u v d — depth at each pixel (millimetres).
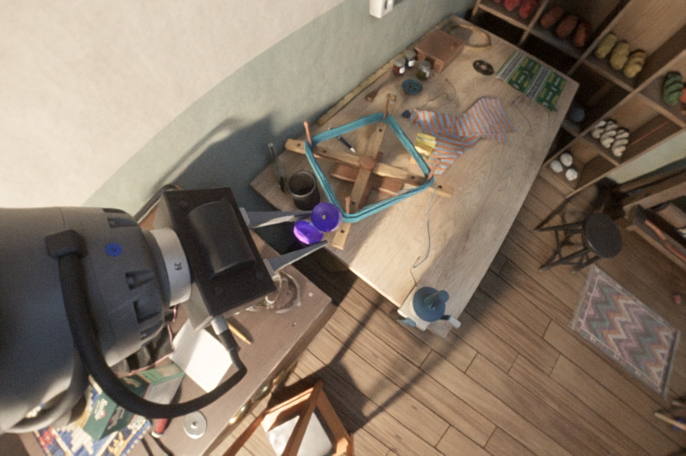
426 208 745
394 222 730
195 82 412
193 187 576
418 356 1346
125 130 361
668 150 1216
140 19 282
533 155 820
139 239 124
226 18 375
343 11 575
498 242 716
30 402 81
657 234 1195
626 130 1305
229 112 524
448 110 870
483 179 781
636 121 1232
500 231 727
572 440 1183
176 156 481
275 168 692
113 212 134
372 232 720
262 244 581
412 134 829
